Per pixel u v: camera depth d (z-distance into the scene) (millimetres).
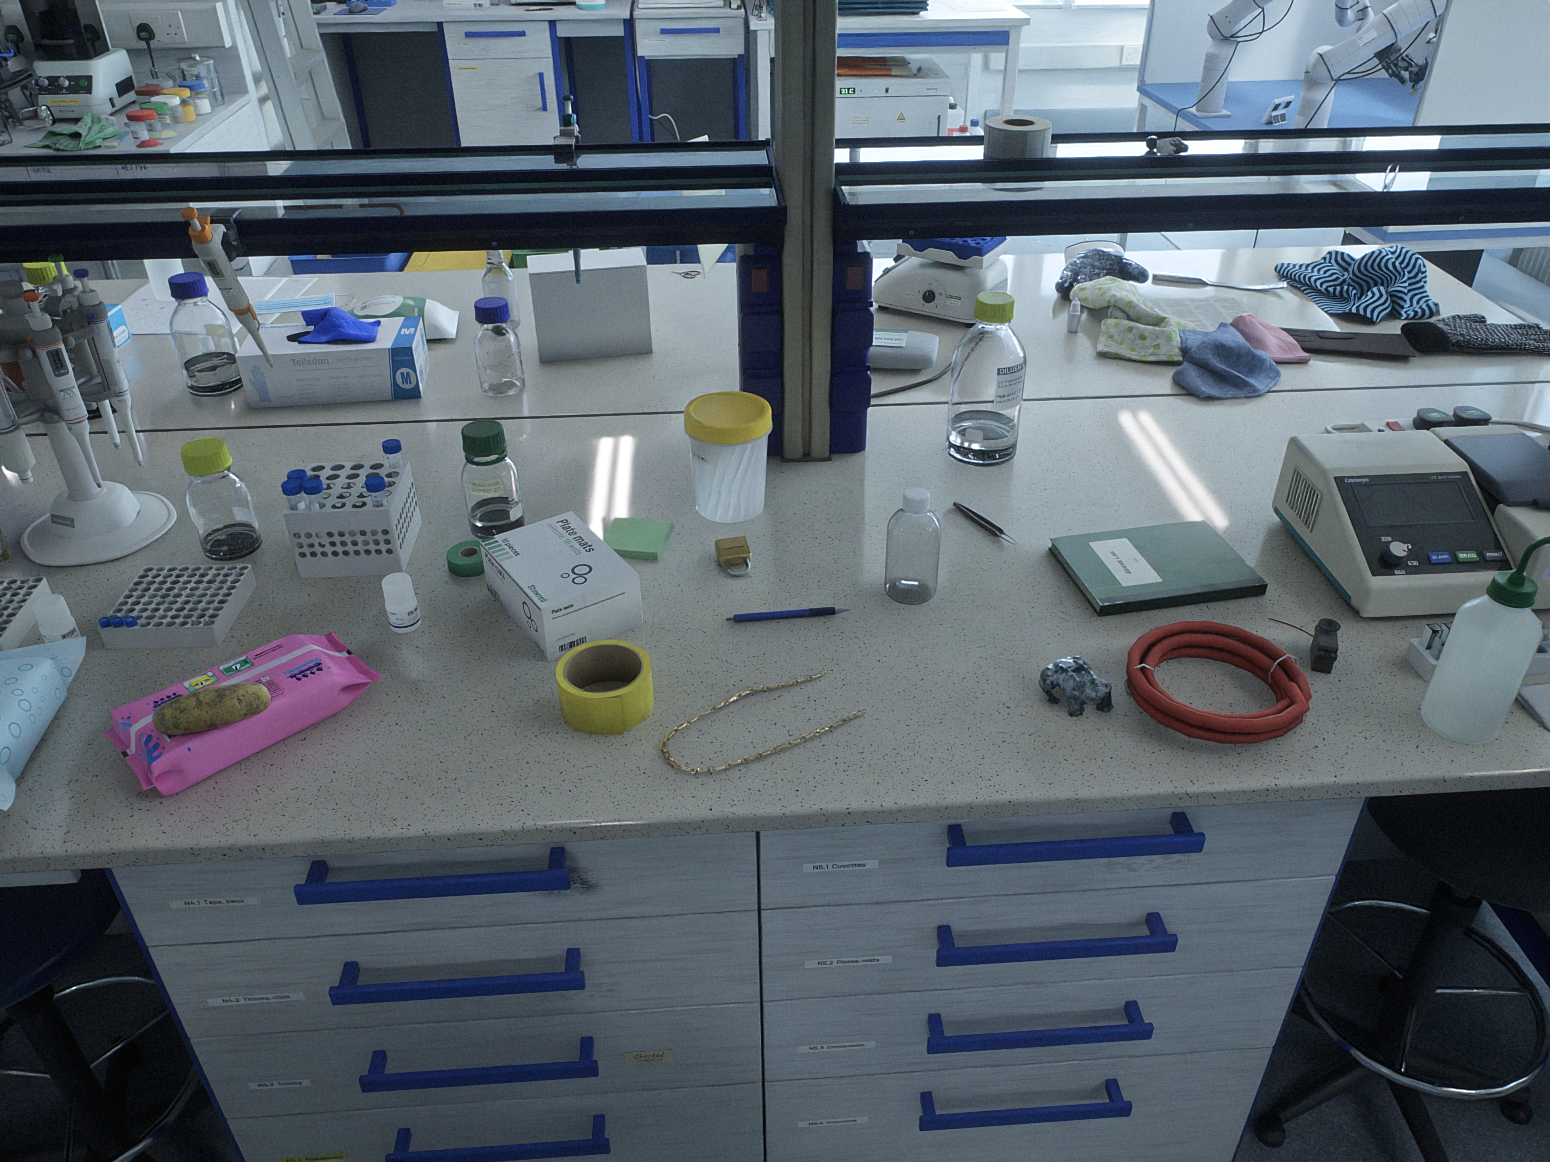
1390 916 2130
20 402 1403
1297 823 1217
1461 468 1411
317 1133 1388
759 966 1383
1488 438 1465
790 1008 1324
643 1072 1369
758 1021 1332
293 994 1249
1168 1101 1481
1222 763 1153
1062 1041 1327
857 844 1187
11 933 1371
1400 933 2099
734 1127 1443
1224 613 1362
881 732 1193
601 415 1798
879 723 1204
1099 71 6018
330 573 1429
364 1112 1372
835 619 1355
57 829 1085
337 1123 1380
